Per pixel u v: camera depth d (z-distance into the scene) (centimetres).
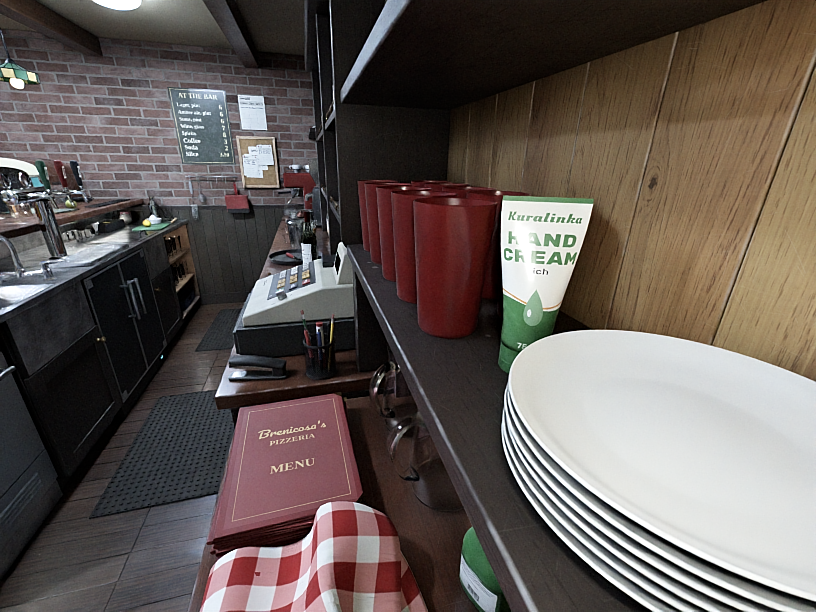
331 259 123.4
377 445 76.9
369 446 76.6
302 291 103.3
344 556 46.7
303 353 105.7
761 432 18.4
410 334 36.5
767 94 22.8
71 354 172.9
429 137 71.8
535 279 27.0
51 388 159.5
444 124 71.7
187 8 231.5
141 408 225.8
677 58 27.9
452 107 67.3
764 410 19.8
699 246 27.4
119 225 300.3
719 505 14.4
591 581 15.1
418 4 23.7
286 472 63.4
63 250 210.0
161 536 149.8
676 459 16.6
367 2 61.4
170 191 342.3
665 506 13.9
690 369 23.3
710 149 26.2
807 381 20.4
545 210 26.3
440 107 67.6
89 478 176.1
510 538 16.8
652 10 23.9
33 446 148.7
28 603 126.6
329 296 102.7
